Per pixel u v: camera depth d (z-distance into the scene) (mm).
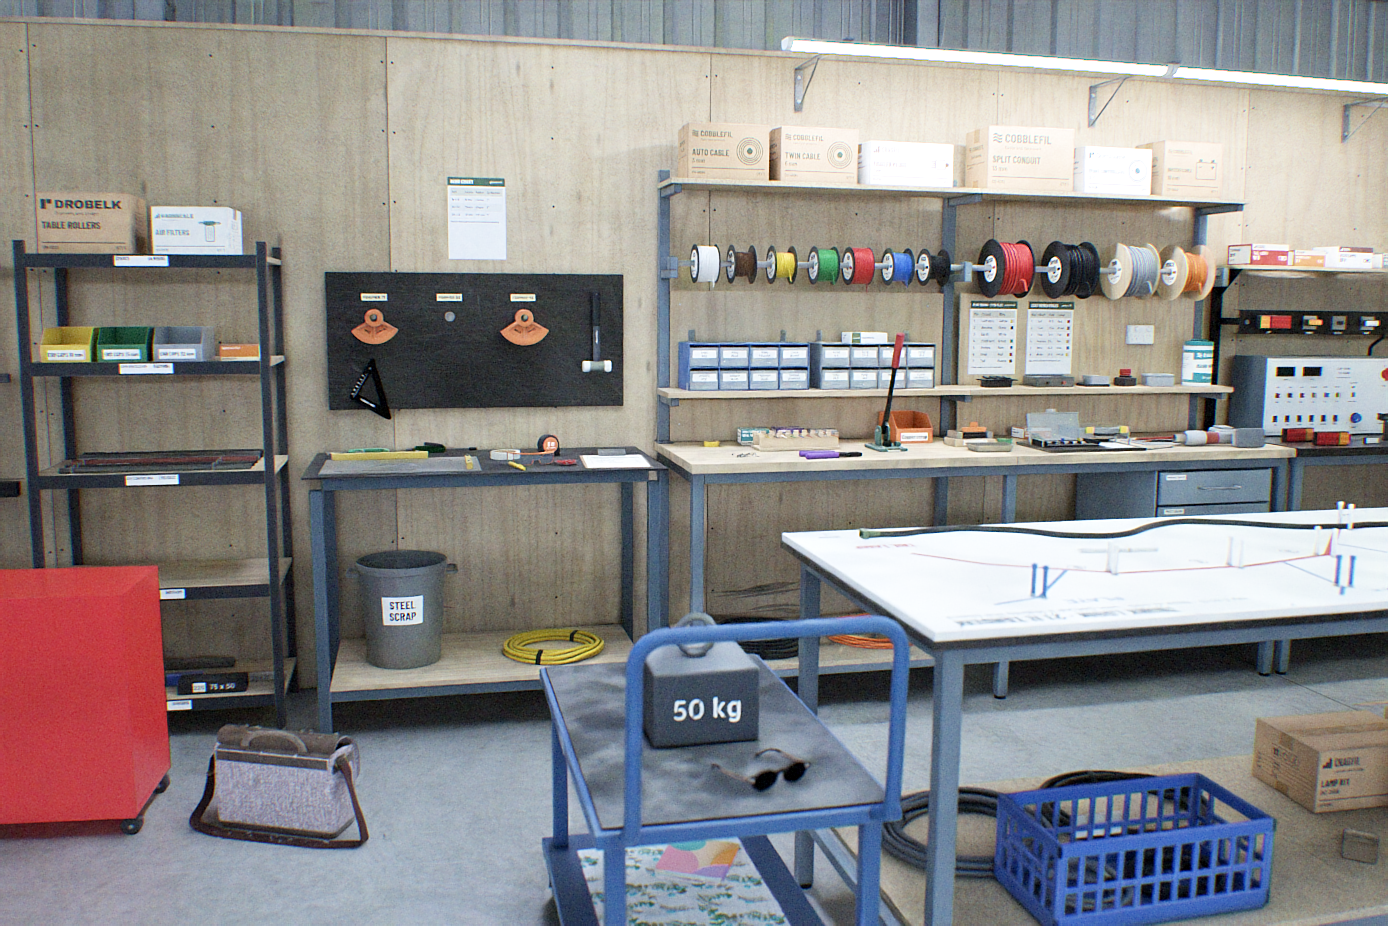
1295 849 2676
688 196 4527
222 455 4086
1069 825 2762
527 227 4403
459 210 4338
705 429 4597
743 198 4578
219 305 4189
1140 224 4986
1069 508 5083
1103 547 2693
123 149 4048
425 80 4251
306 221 4220
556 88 4361
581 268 4469
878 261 4738
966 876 2553
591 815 2003
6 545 4127
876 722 4144
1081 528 2976
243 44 4093
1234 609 2186
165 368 3743
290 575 4338
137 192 4077
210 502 4270
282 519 4308
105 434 4156
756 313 4583
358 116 4214
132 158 4059
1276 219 5138
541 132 4369
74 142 4009
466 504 4486
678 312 4512
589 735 2359
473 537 4508
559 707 2522
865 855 2084
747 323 4580
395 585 4000
